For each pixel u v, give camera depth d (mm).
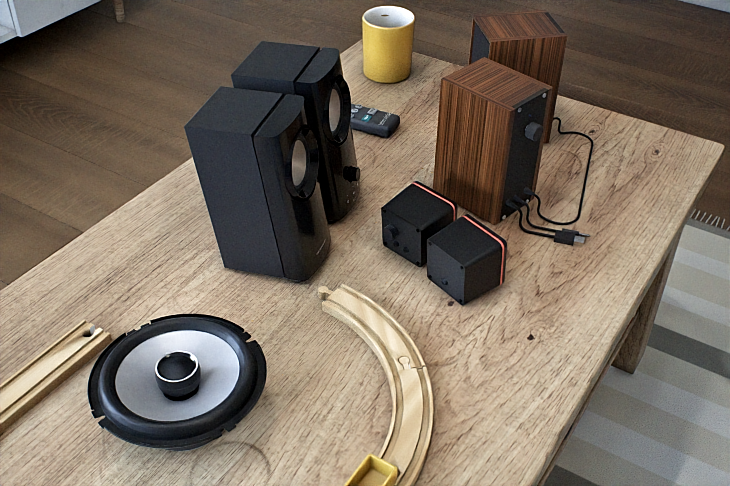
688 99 2223
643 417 1409
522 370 906
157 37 2449
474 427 847
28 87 2220
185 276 1012
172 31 2480
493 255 956
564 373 904
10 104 2153
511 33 1141
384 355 903
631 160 1215
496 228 1091
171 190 1144
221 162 919
